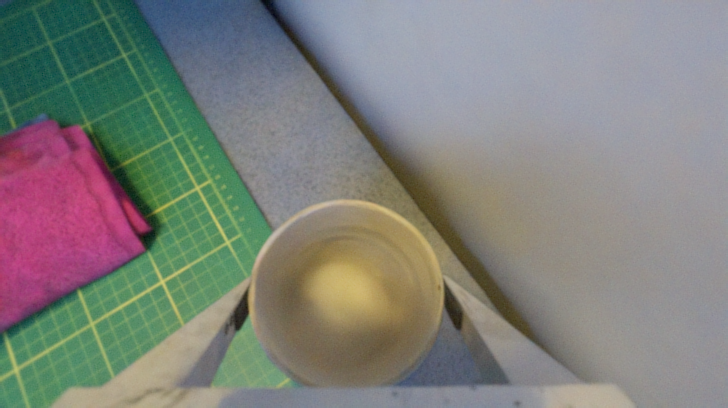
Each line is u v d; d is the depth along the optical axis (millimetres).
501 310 284
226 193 264
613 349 182
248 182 271
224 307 132
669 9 86
